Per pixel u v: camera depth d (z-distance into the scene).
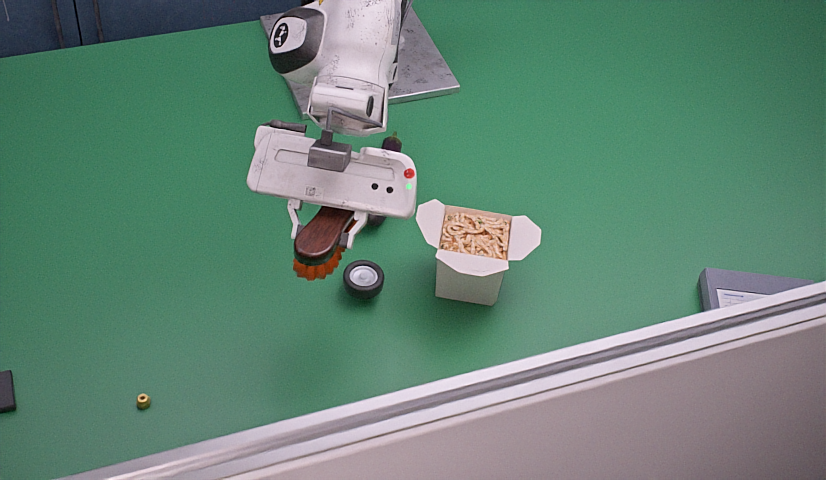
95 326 1.438
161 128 1.741
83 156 1.680
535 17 2.043
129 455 1.298
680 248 1.615
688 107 1.869
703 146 1.794
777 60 1.990
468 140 1.767
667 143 1.794
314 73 1.246
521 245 1.436
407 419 0.660
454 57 1.933
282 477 0.634
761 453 0.880
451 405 0.670
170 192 1.634
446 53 1.940
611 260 1.588
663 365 0.704
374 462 0.660
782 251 1.624
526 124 1.807
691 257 1.603
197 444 0.638
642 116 1.843
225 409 1.355
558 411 0.696
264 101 1.808
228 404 1.361
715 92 1.906
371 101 1.160
